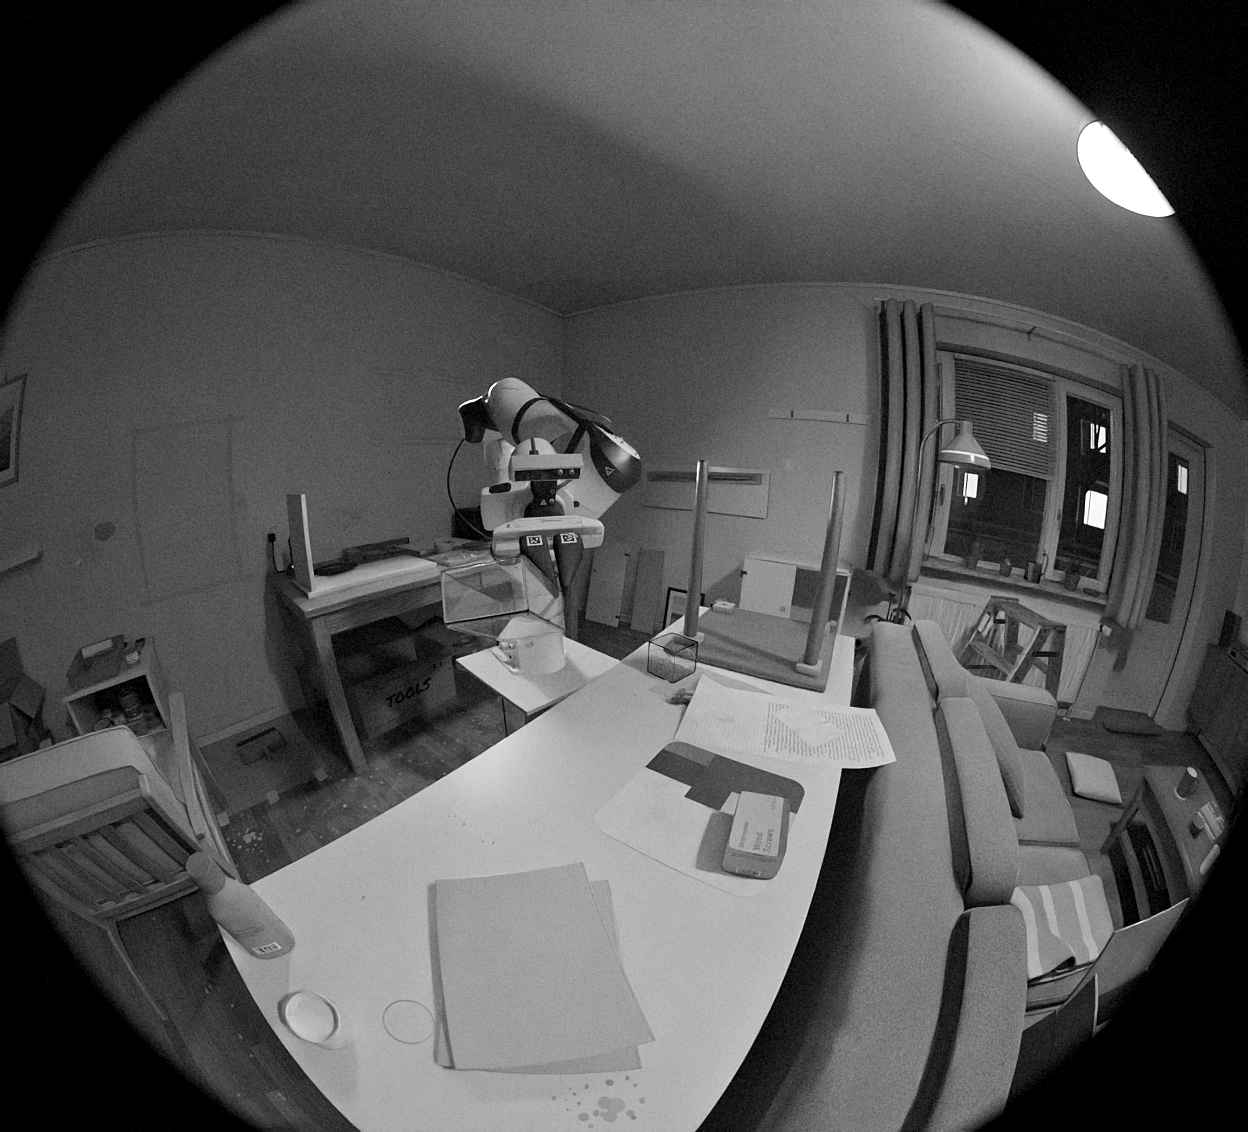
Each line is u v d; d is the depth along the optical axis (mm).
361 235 1301
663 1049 178
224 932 169
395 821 427
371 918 278
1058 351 1132
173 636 1082
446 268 1884
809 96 504
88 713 548
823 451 2164
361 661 1853
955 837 333
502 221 1450
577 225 1541
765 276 1951
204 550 1201
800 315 2010
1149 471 763
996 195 544
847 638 1068
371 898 304
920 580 1990
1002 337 1349
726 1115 135
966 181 574
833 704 738
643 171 1088
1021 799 592
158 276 579
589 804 504
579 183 1179
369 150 711
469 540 2225
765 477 2375
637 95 640
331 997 166
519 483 541
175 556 1072
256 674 1478
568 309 2757
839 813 684
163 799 370
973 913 206
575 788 534
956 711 560
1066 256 568
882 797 459
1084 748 1112
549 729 671
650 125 797
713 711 727
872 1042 126
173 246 562
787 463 2300
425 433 2151
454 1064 135
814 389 2099
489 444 937
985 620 1470
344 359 1604
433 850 395
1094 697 1300
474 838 425
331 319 1464
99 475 657
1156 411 620
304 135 477
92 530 664
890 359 1612
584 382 2938
